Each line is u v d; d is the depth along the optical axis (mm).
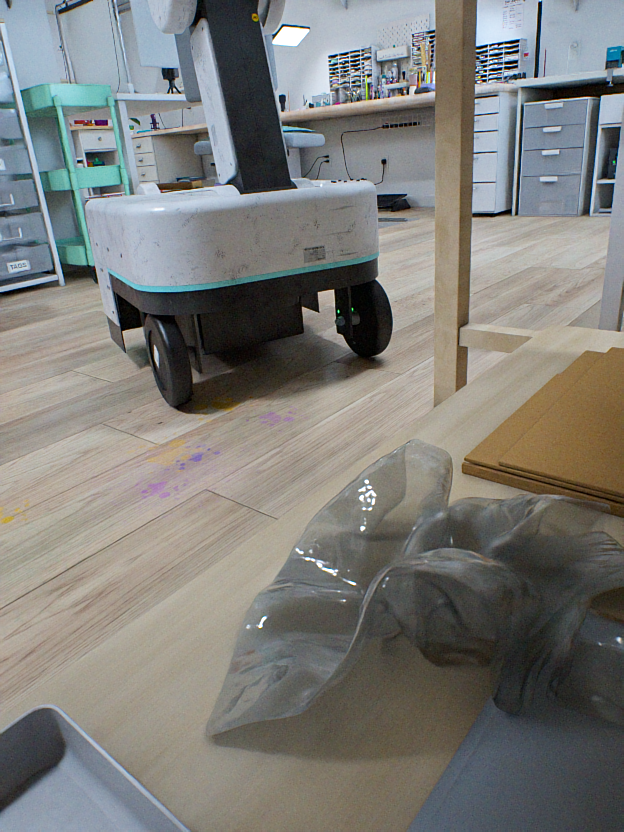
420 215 4126
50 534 779
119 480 903
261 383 1249
